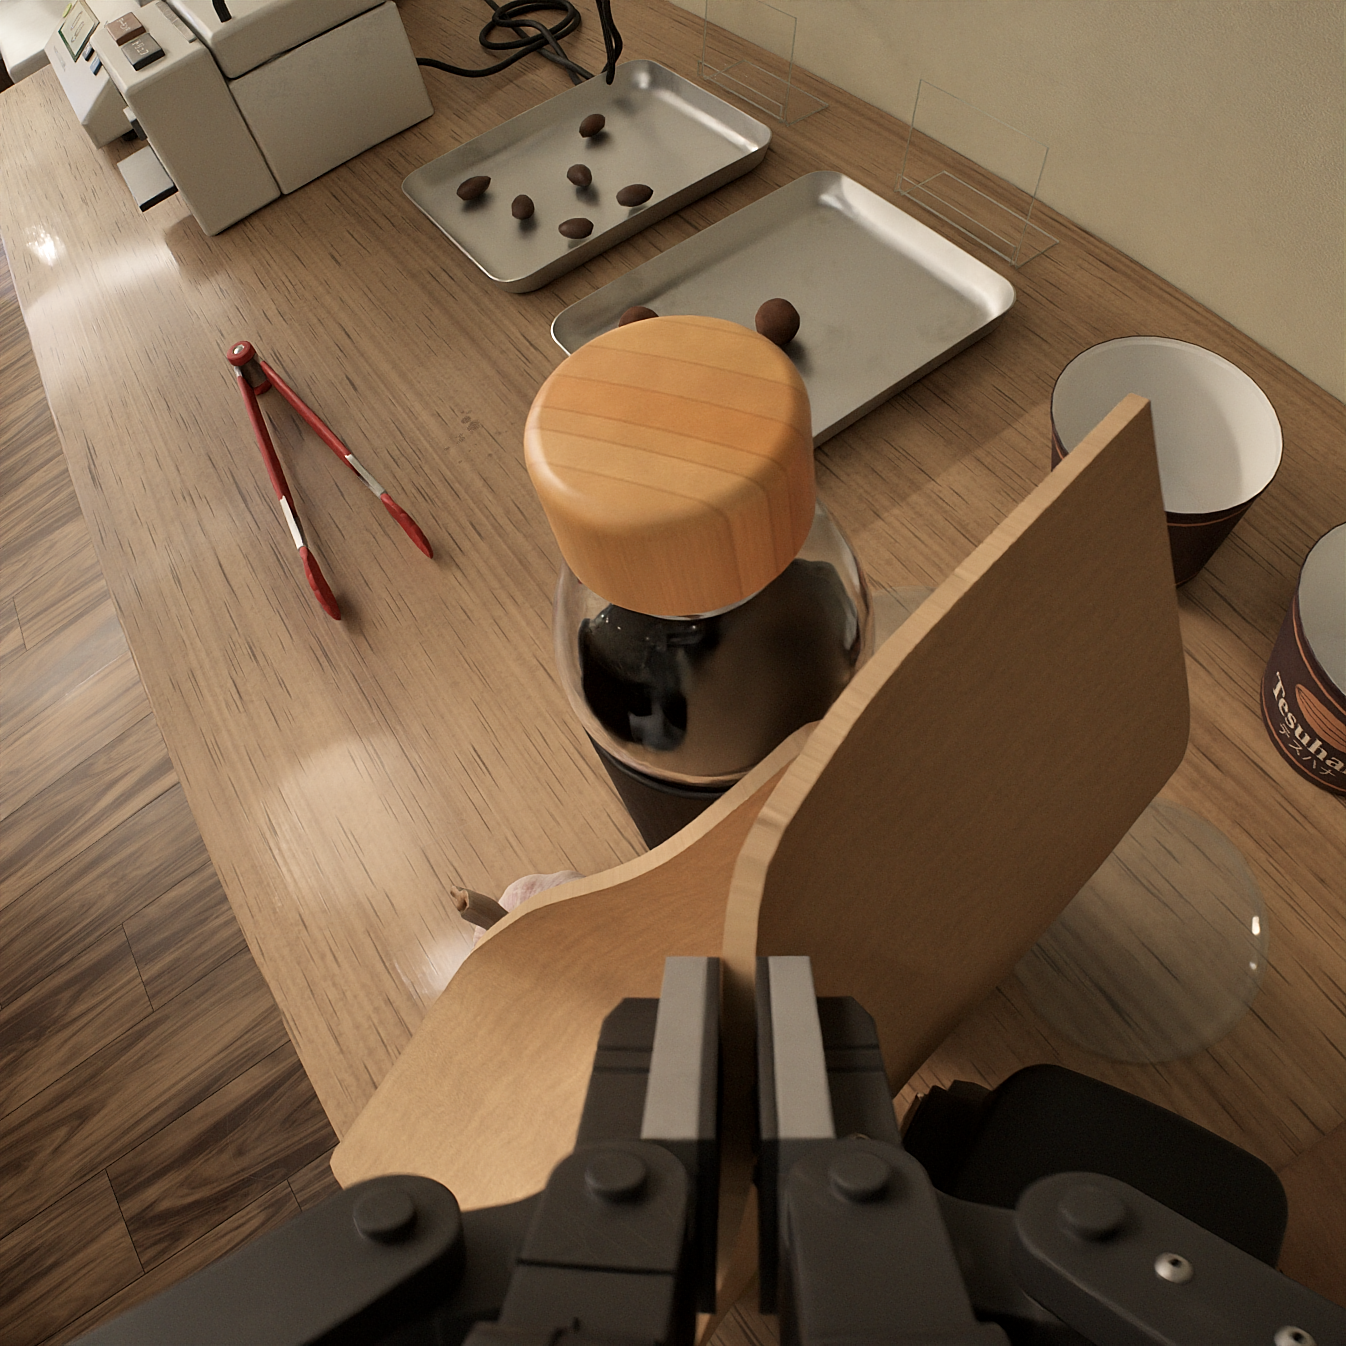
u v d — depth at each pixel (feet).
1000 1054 1.051
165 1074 3.928
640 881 0.719
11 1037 4.093
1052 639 0.525
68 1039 4.058
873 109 1.993
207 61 1.831
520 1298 0.213
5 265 7.642
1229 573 1.312
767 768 0.627
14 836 4.652
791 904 0.461
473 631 1.444
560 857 1.248
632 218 1.797
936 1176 0.628
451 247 1.938
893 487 1.468
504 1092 0.909
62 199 2.390
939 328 1.616
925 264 1.695
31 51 3.106
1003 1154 0.579
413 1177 0.254
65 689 5.088
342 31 1.958
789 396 0.508
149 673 1.497
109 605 5.349
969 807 0.549
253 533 1.614
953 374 1.568
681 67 2.189
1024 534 0.468
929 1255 0.223
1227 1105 0.979
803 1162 0.260
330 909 1.253
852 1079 0.323
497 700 1.379
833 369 1.599
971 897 0.600
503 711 1.368
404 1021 1.165
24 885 4.497
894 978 0.584
